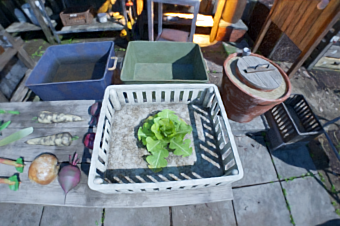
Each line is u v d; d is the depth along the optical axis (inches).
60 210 36.20
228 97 42.59
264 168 47.43
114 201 16.97
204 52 81.25
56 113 21.25
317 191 43.37
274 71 39.92
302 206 40.72
